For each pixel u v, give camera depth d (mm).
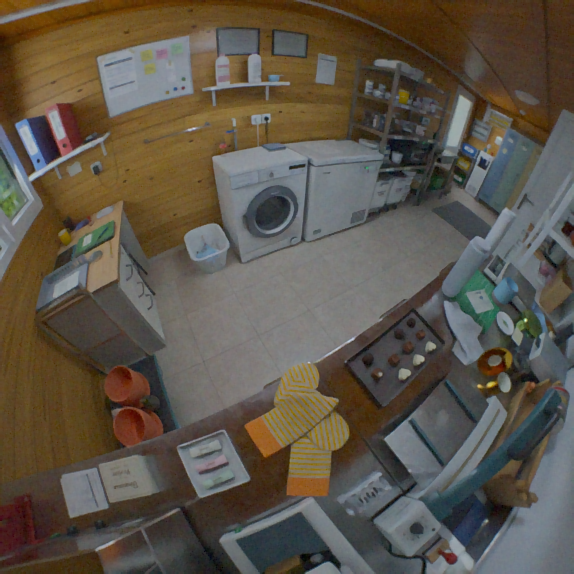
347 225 2239
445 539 204
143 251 1798
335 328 1591
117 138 1022
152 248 1838
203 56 906
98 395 958
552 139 782
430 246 2254
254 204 1513
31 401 426
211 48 881
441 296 657
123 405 970
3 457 197
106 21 400
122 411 843
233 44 916
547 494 148
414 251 2172
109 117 871
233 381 1324
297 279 1863
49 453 379
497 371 444
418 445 340
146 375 1142
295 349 1484
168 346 1437
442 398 400
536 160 1862
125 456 329
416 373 493
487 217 3021
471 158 3305
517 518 161
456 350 525
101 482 268
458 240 2400
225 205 1684
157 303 1658
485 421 346
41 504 167
